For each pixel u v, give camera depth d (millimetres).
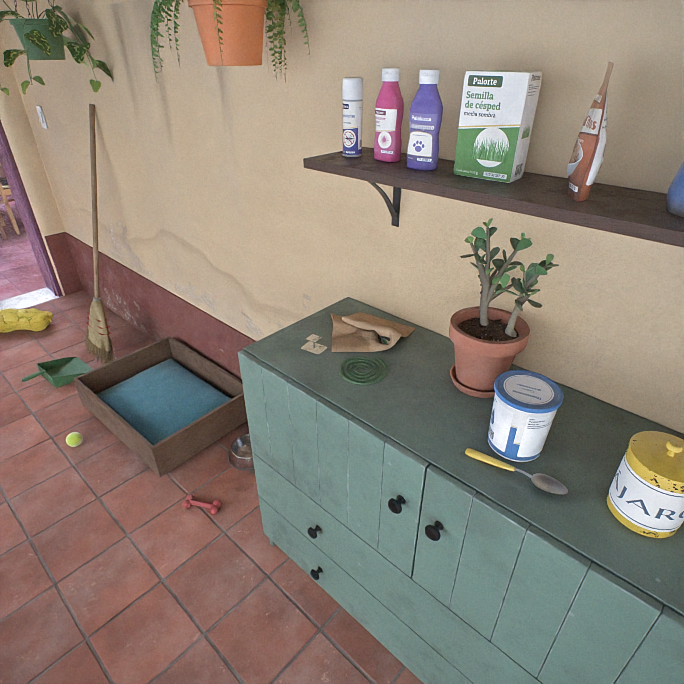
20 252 4159
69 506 1838
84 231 3005
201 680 1329
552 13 841
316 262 1557
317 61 1234
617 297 954
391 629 1255
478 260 936
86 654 1387
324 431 1091
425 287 1284
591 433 968
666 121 791
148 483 1936
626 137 838
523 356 1158
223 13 1072
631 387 1006
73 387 2488
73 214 3021
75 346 2834
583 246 960
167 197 2080
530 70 901
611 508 799
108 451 2091
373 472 1018
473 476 870
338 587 1385
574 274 995
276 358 1205
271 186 1562
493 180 908
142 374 2377
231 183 1710
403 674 1342
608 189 851
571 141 900
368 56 1126
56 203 3169
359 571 1250
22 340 2894
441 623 1070
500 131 862
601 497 829
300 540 1442
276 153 1482
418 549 1016
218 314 2185
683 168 695
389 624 1252
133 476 1969
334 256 1485
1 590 1552
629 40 782
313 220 1486
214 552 1669
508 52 914
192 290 2273
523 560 807
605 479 864
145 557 1655
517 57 907
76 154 2597
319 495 1237
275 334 1307
